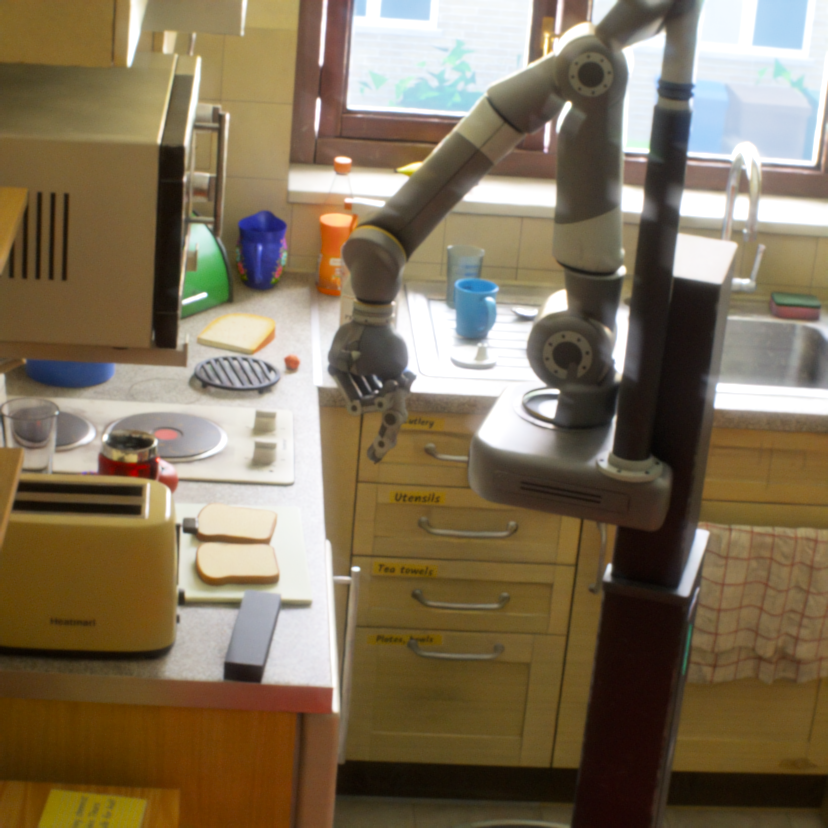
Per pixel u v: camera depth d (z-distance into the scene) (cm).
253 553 300.8
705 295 279.7
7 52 239.5
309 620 288.5
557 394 306.4
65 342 255.6
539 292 420.5
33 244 250.6
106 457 286.5
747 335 417.4
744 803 413.7
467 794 409.4
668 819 410.3
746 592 382.8
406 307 407.0
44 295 253.2
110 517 269.0
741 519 382.3
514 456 286.1
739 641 387.7
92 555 267.7
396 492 376.7
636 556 295.7
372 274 293.7
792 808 415.0
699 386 284.4
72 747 274.5
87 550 267.4
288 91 407.6
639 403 278.4
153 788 272.5
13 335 254.9
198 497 321.6
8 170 247.0
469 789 408.9
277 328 391.1
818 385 411.4
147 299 254.0
